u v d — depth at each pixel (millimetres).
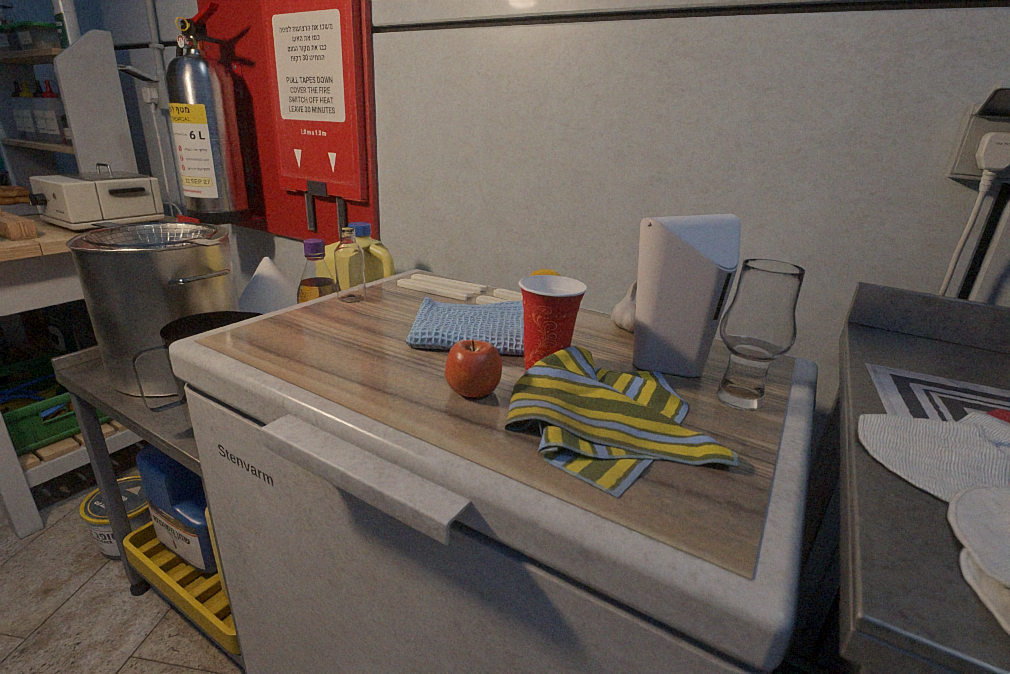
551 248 1037
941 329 691
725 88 794
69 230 1391
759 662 339
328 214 1321
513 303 818
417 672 585
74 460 1481
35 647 1119
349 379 590
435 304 785
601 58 877
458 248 1159
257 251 1562
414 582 532
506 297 885
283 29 1179
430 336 664
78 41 1444
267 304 1207
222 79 1242
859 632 285
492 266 1125
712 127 820
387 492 446
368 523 543
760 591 343
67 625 1172
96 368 1044
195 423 694
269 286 1216
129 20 1556
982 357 647
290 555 663
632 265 959
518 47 947
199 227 1071
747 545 380
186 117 1230
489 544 457
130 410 906
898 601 291
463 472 448
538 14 912
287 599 710
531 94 961
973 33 633
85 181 1353
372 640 618
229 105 1273
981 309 662
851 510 372
